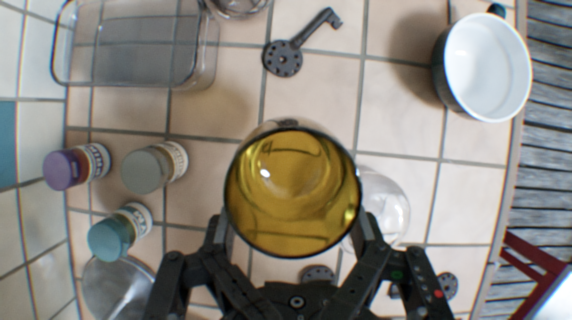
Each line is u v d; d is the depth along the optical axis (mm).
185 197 405
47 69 338
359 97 387
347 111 388
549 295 483
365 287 138
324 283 150
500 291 1372
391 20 373
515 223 1325
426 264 154
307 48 380
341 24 371
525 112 1259
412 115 387
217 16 376
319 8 374
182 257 163
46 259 358
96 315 419
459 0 367
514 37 299
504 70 339
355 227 196
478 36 341
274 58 373
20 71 291
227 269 150
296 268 414
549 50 1217
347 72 383
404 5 370
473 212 402
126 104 391
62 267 395
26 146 317
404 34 375
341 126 391
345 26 376
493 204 400
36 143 336
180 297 162
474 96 373
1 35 255
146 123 394
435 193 400
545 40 1212
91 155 349
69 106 393
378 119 389
